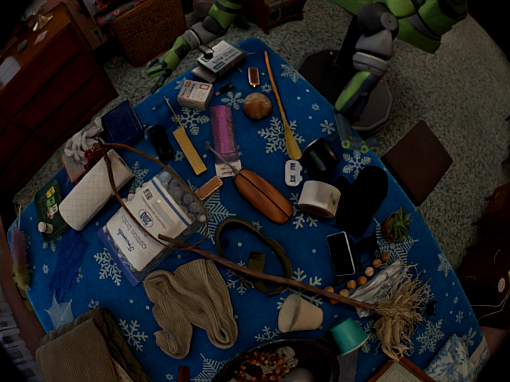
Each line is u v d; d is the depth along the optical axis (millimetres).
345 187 825
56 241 809
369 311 758
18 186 1444
